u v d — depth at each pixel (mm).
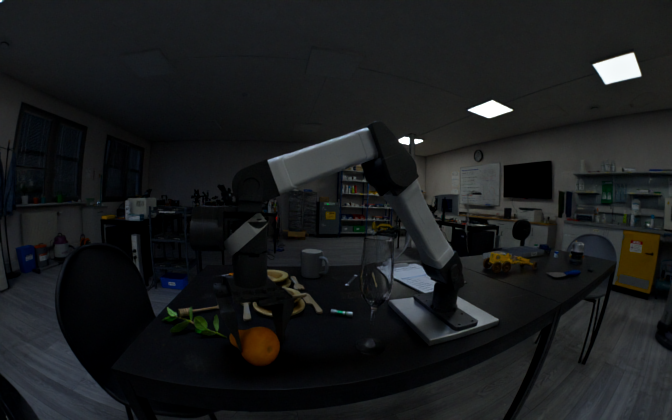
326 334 449
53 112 1645
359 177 6970
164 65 1971
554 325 475
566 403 570
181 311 430
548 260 967
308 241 5625
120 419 483
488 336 399
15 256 1059
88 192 2919
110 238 1912
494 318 445
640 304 1014
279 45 2024
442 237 464
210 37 1718
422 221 442
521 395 491
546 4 827
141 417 219
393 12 1479
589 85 1474
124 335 509
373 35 1840
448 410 831
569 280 632
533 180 3557
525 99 2442
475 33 1512
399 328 474
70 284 339
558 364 898
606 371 595
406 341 420
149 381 227
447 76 2412
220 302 320
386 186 431
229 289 341
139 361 253
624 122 1563
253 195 315
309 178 362
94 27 927
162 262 2167
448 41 1739
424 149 6511
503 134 4114
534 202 3615
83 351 291
